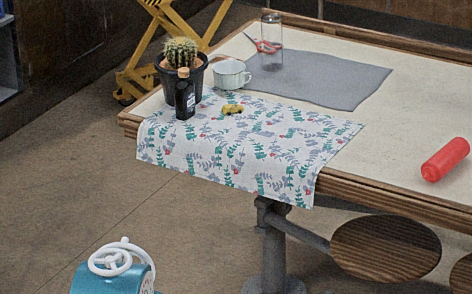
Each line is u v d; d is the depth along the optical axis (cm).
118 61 520.6
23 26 449.6
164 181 432.7
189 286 375.6
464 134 304.4
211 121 313.5
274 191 296.3
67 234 403.5
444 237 396.6
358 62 343.0
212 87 331.2
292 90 328.5
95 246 396.7
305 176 290.9
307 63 343.4
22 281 380.1
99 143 459.0
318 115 314.9
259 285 373.2
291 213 411.8
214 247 394.5
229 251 392.3
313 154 296.8
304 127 309.2
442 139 302.4
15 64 455.1
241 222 407.5
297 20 366.3
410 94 324.9
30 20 452.2
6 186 432.2
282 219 343.8
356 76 335.3
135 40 528.5
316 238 335.0
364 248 313.2
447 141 301.4
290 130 308.1
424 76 334.5
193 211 414.4
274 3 569.9
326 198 353.8
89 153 452.3
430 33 532.4
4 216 414.4
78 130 468.7
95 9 487.7
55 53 470.9
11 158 450.3
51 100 484.3
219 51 352.5
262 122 312.3
